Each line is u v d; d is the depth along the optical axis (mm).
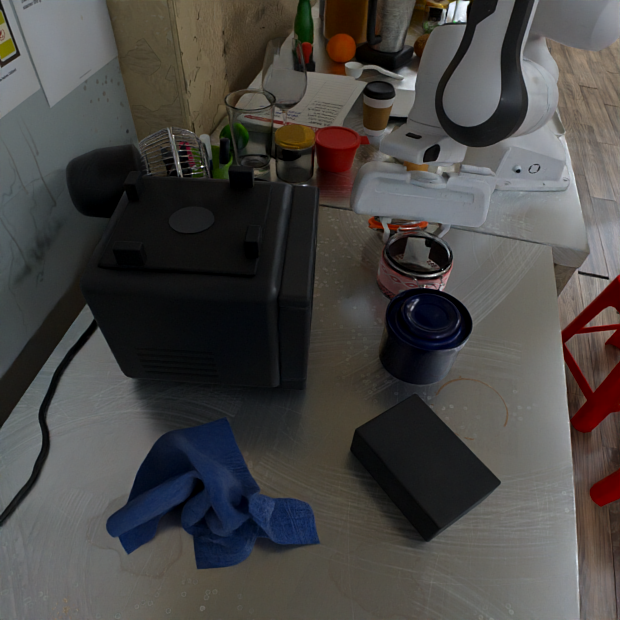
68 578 486
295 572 503
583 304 1855
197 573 498
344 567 508
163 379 617
